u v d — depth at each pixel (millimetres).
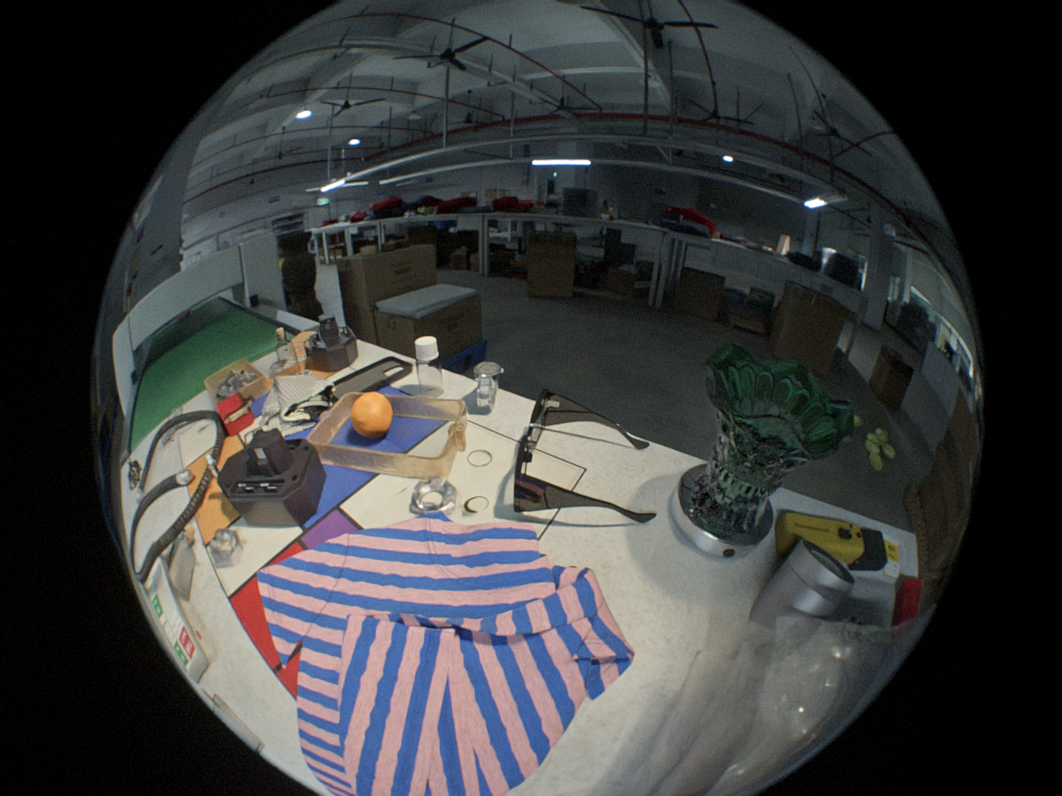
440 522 301
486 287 3883
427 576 254
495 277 4398
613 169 10646
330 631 191
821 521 261
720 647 198
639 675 187
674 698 166
